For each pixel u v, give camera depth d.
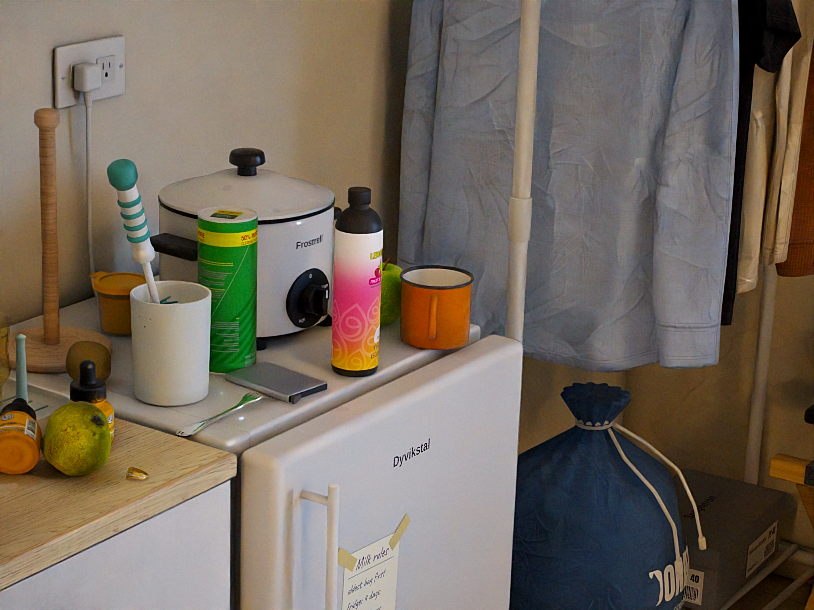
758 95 2.791
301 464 2.002
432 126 2.868
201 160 2.590
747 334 3.639
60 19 2.316
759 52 2.675
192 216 2.239
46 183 2.164
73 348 2.129
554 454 3.012
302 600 2.054
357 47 2.836
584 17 2.677
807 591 3.650
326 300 2.278
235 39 2.599
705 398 3.721
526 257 2.721
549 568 2.959
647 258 2.736
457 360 2.271
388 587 2.195
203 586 1.972
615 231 2.720
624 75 2.659
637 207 2.701
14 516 1.807
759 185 2.824
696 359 2.699
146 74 2.464
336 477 2.062
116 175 1.969
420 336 2.285
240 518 2.028
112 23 2.393
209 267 2.151
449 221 2.866
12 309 2.347
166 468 1.928
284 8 2.674
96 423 1.869
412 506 2.205
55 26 2.311
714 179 2.618
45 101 2.323
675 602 3.034
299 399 2.117
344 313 2.172
